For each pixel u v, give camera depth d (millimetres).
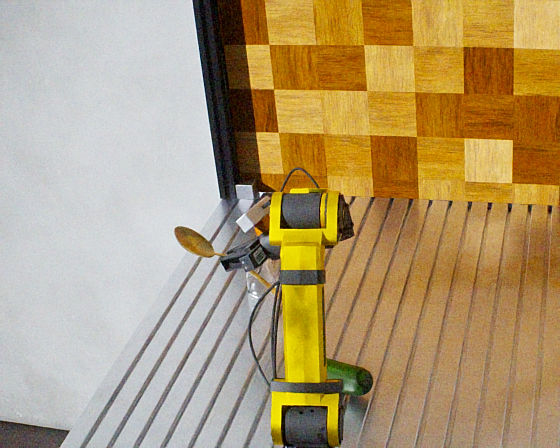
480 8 1806
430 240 1902
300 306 1228
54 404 2777
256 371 1572
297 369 1241
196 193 2268
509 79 1869
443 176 2014
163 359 1616
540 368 1548
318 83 1961
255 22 1918
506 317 1659
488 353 1593
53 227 2418
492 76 1874
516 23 1806
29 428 2849
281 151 2064
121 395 1535
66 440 1443
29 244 2467
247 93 2007
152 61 2107
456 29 1839
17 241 2471
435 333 1632
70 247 2441
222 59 1964
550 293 1713
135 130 2211
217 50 1931
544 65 1838
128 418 1501
